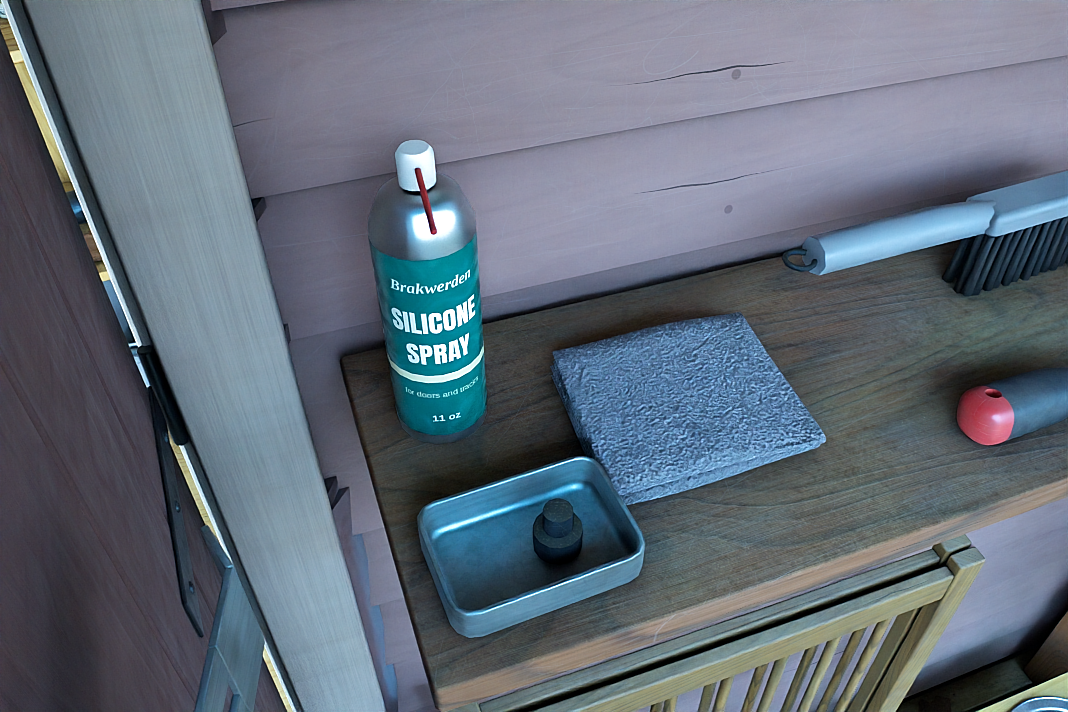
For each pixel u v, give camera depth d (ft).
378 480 1.608
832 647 3.093
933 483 1.599
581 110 1.680
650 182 1.873
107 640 0.861
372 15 1.463
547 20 1.566
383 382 1.793
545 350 1.862
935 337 1.890
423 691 2.909
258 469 1.870
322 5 1.428
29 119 1.258
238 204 1.464
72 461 0.940
